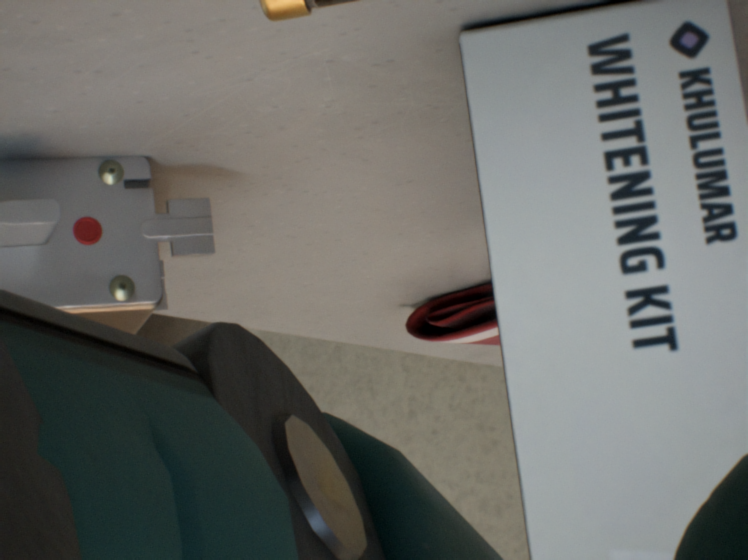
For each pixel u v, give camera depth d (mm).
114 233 353
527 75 302
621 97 299
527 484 290
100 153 353
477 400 776
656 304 292
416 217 432
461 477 776
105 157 356
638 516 286
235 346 77
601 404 290
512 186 299
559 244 296
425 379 791
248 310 512
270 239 436
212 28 295
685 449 287
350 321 545
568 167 298
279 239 437
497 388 771
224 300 496
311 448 78
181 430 64
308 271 473
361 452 86
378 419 801
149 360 67
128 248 353
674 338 290
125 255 352
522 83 302
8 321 57
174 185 381
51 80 310
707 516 104
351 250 456
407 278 496
